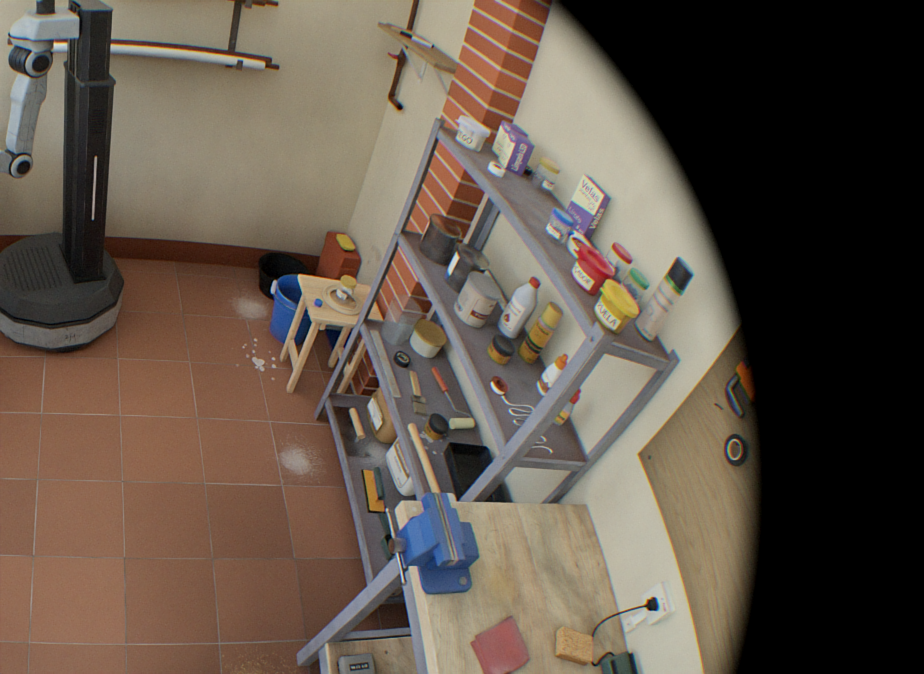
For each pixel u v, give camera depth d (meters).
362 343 2.203
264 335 2.656
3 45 1.955
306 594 2.000
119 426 2.354
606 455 1.097
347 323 2.083
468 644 0.995
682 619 0.784
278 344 2.630
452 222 1.476
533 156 1.209
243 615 1.960
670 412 0.851
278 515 2.163
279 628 1.935
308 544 2.102
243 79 2.048
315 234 2.707
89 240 2.250
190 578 2.028
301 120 2.182
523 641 0.978
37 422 2.355
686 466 0.794
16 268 2.453
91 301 2.381
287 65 1.961
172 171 2.477
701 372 0.733
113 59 2.014
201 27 1.859
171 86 2.110
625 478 1.023
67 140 2.016
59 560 2.054
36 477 2.224
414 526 1.034
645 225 0.831
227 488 2.218
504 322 1.363
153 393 2.446
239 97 2.125
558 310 1.173
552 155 1.121
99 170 1.986
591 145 0.943
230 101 2.147
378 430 2.141
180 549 2.085
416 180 1.439
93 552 2.072
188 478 2.237
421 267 1.509
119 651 1.892
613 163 0.881
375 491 2.045
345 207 2.547
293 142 2.284
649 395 0.903
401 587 1.777
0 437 2.314
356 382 2.451
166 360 2.547
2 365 2.509
